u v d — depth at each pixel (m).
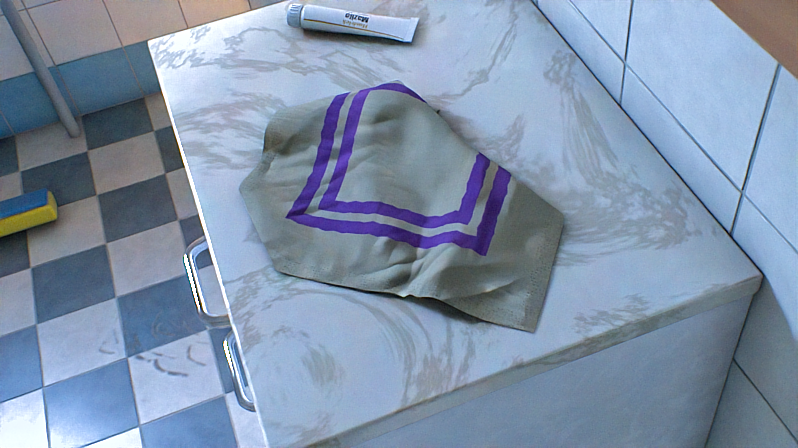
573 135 0.695
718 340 0.644
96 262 1.806
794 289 0.567
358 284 0.615
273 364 0.581
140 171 1.971
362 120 0.700
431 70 0.764
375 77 0.765
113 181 1.958
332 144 0.702
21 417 1.583
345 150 0.696
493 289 0.599
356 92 0.720
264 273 0.633
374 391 0.561
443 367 0.567
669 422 0.716
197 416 1.548
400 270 0.620
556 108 0.717
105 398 1.591
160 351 1.646
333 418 0.551
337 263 0.630
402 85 0.713
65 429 1.558
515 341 0.575
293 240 0.646
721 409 0.724
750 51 0.528
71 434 1.551
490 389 0.569
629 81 0.686
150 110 2.105
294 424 0.551
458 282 0.596
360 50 0.791
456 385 0.558
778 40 0.220
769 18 0.221
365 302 0.607
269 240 0.646
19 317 1.732
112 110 2.118
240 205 0.679
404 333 0.587
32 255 1.835
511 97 0.731
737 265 0.598
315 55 0.793
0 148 2.064
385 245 0.631
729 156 0.586
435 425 0.584
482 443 0.626
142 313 1.709
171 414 1.558
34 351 1.675
